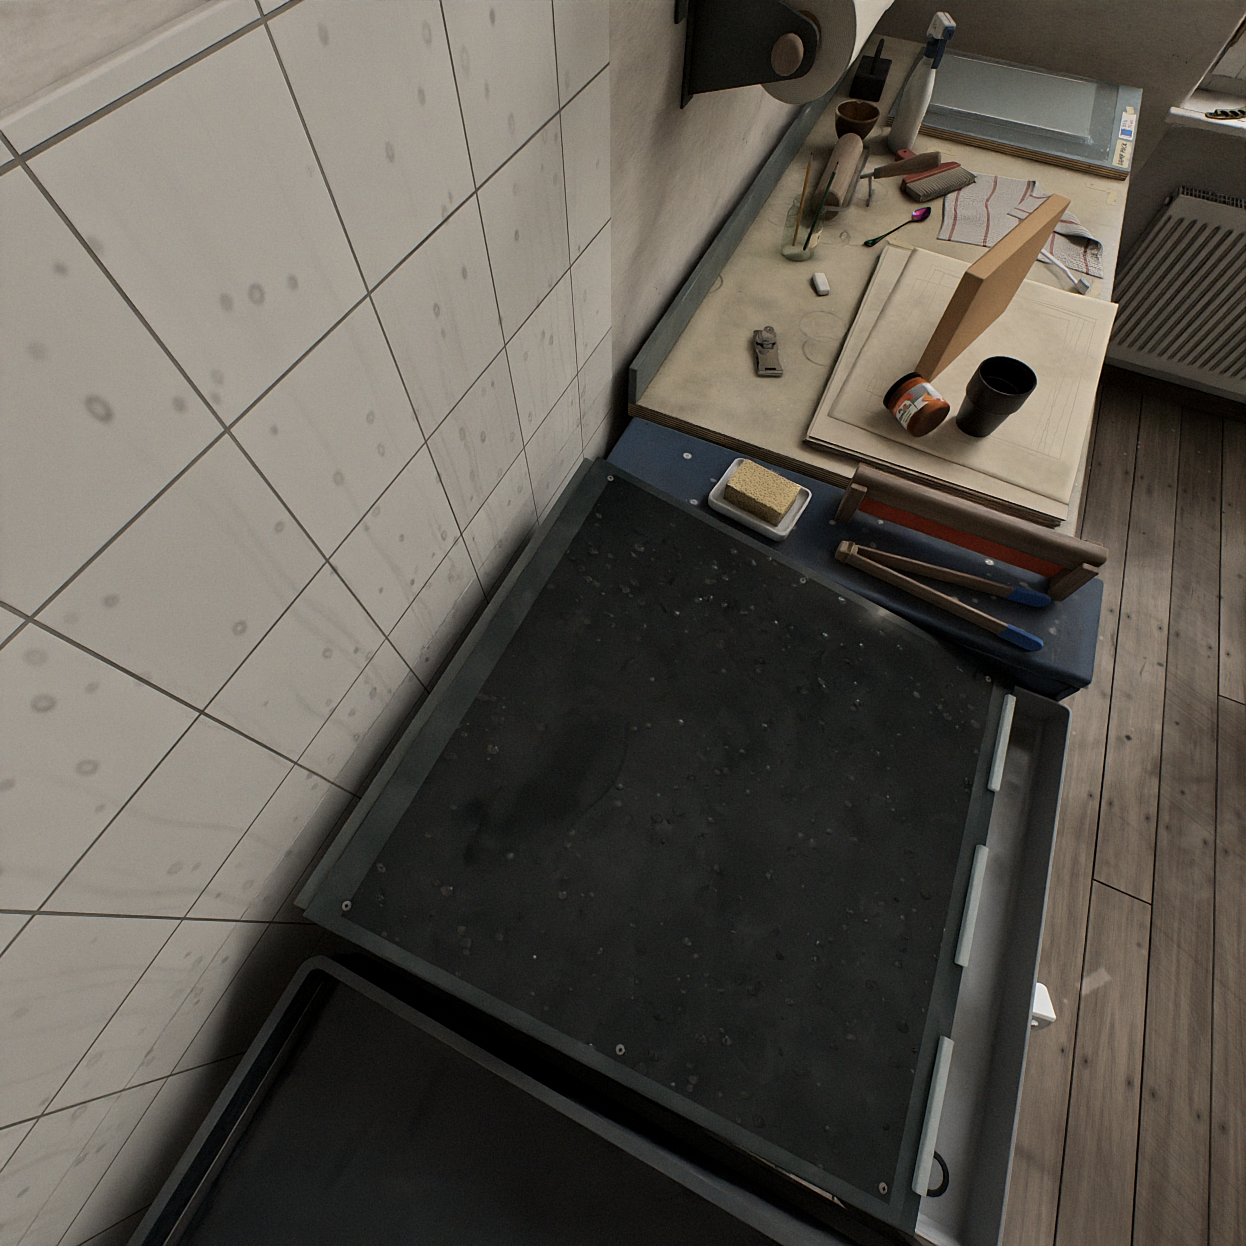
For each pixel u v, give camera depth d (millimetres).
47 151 257
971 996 738
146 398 332
